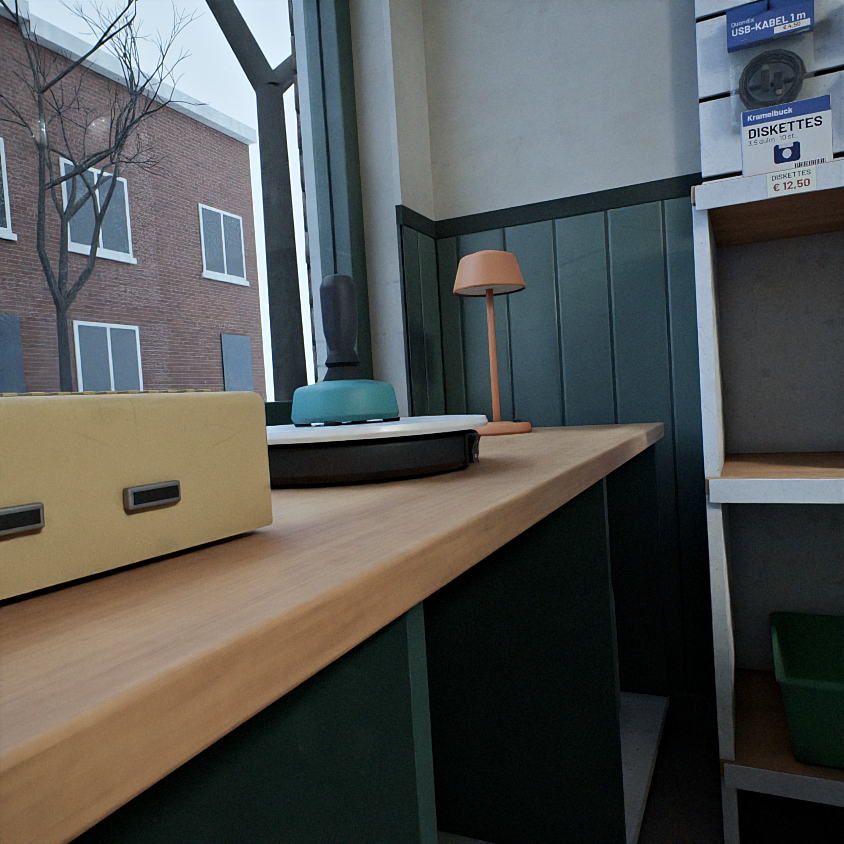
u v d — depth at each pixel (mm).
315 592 230
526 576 794
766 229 1049
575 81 1273
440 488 481
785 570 1154
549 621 786
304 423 602
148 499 279
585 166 1274
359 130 1298
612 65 1244
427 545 303
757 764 892
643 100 1226
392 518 368
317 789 342
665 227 1224
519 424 1100
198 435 309
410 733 318
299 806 347
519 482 487
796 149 881
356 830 333
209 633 195
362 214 1300
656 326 1238
